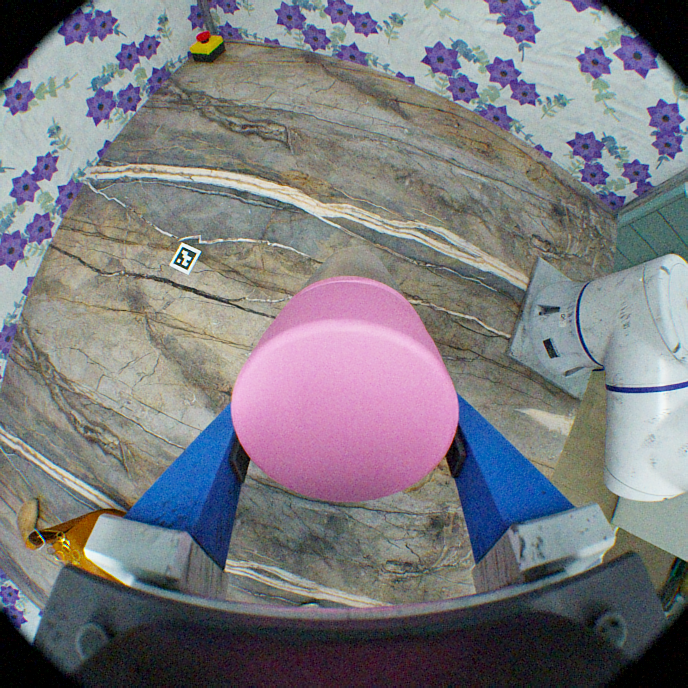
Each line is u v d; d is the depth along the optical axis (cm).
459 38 39.7
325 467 8.0
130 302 51.0
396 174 55.0
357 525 50.4
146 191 52.5
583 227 56.8
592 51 26.5
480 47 39.6
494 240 55.1
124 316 50.8
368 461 7.9
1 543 43.6
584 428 130.3
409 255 53.9
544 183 57.0
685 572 110.7
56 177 43.5
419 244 54.2
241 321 51.8
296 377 6.9
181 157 53.4
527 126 52.9
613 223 57.7
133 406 49.8
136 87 48.4
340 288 8.8
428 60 48.7
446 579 50.2
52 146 37.8
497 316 54.0
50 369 49.0
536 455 52.7
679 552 70.9
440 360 7.0
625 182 48.0
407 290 53.5
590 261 56.2
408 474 8.0
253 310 52.0
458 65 46.6
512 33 32.8
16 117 25.4
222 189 53.2
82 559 29.8
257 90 55.3
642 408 28.7
